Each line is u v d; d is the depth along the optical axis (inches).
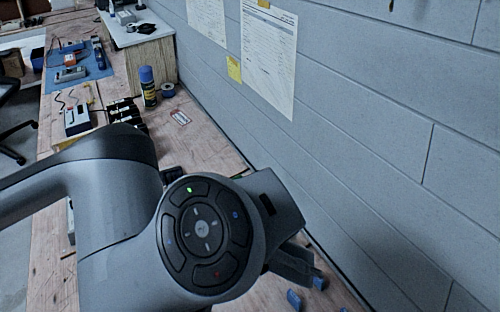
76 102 55.60
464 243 16.31
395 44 17.57
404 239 19.71
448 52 15.12
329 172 25.10
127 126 12.74
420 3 15.87
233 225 8.02
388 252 21.13
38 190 11.04
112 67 68.51
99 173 10.93
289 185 31.05
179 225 8.17
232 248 7.69
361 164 21.74
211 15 39.77
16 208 10.78
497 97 13.68
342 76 21.77
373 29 18.66
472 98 14.58
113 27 60.59
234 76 37.24
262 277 26.61
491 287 15.53
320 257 27.51
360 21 19.39
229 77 38.78
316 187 27.02
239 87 36.80
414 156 17.93
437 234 17.60
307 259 12.60
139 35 54.70
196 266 7.51
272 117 31.36
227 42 37.31
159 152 42.17
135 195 10.47
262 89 31.89
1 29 105.48
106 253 9.29
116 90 59.01
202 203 8.44
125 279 8.49
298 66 25.92
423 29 16.00
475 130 14.74
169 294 7.74
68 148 11.96
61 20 108.38
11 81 87.62
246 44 33.02
